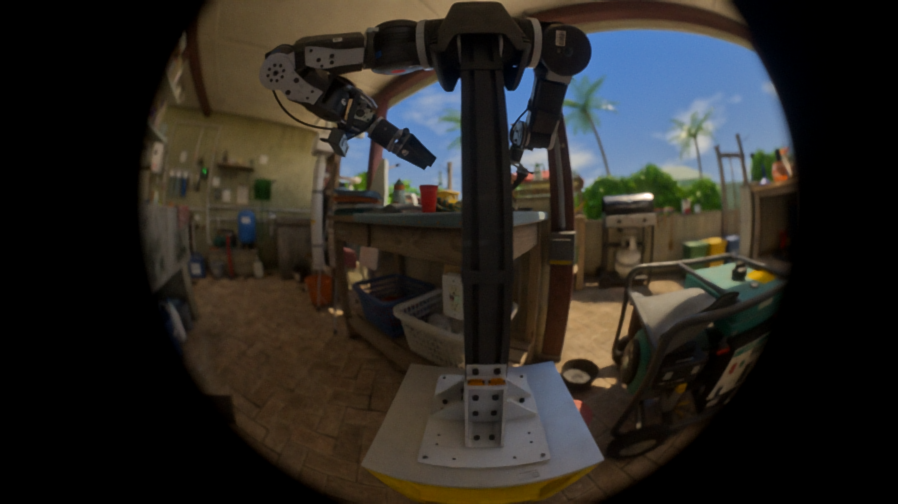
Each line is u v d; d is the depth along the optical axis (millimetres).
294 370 472
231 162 1323
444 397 248
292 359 543
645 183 5620
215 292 616
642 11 517
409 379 308
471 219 231
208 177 1009
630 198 1623
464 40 244
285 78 167
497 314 220
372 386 583
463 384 252
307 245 1965
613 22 819
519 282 915
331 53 193
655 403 215
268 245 1904
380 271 1647
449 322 826
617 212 1677
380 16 942
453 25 221
